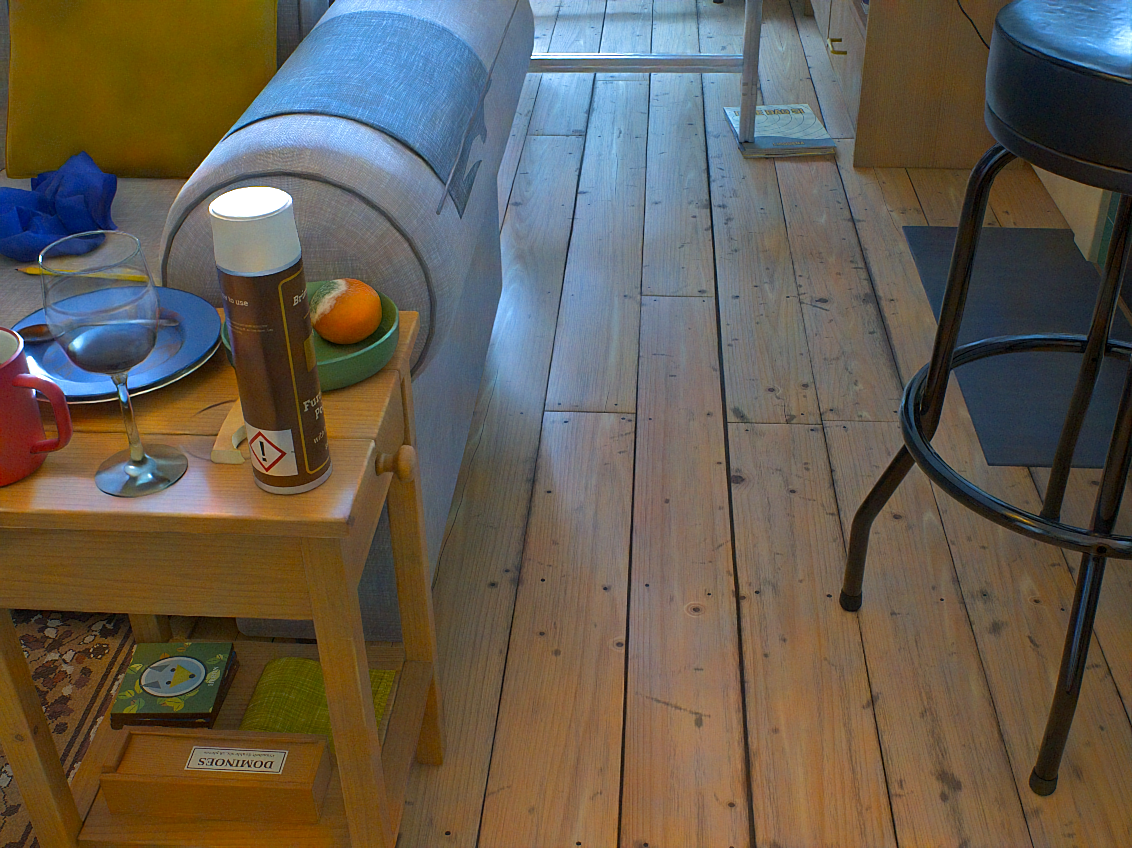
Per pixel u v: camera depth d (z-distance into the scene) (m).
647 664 1.549
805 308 2.303
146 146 1.679
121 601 0.975
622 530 1.770
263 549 0.937
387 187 1.140
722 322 2.264
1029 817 1.343
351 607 0.961
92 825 1.156
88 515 0.908
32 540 0.948
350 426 0.995
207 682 1.271
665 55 2.860
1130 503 1.800
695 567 1.700
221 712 1.273
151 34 1.637
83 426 1.001
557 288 2.384
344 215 1.122
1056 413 1.991
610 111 3.187
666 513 1.801
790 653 1.560
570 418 2.010
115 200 1.664
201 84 1.652
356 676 0.992
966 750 1.424
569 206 2.699
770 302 2.324
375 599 1.408
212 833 1.147
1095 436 1.935
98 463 0.958
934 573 1.681
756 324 2.256
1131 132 1.062
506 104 1.574
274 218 0.814
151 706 1.244
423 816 1.361
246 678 1.313
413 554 1.256
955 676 1.521
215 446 0.951
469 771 1.412
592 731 1.459
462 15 1.569
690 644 1.577
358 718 1.017
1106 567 1.685
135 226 1.592
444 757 1.424
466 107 1.387
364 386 1.044
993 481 1.851
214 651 1.308
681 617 1.618
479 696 1.508
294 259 0.840
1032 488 1.834
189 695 1.256
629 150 2.963
